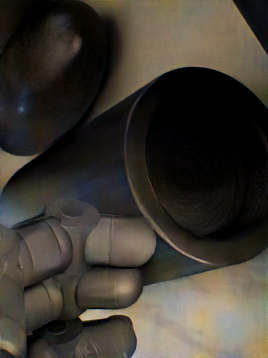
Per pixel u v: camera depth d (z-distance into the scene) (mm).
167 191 271
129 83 383
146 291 367
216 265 253
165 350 352
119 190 249
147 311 366
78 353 227
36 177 311
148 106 254
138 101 253
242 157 289
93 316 414
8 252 189
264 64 294
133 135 248
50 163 302
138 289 225
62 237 203
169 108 279
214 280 320
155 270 270
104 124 267
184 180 276
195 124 285
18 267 194
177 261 255
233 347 308
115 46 396
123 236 208
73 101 385
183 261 253
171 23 351
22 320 173
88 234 207
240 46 307
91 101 397
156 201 247
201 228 275
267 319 290
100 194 260
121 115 256
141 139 250
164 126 277
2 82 401
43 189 300
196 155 281
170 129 278
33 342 224
